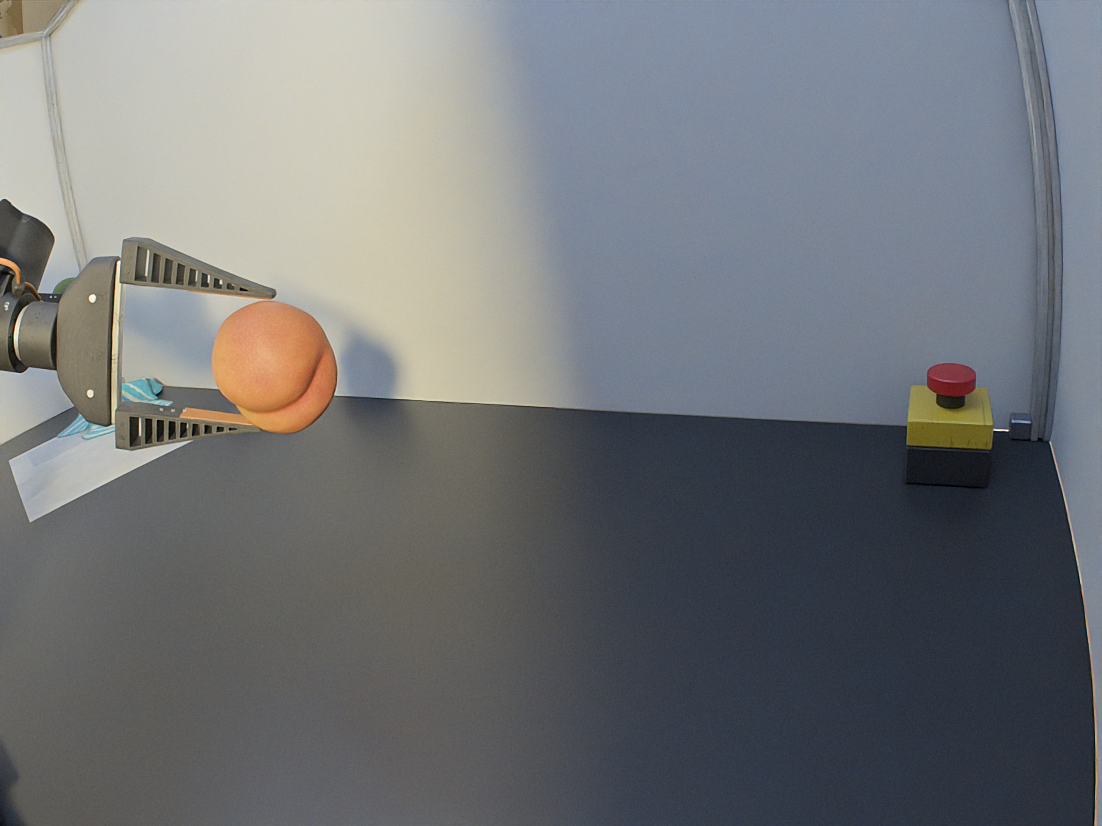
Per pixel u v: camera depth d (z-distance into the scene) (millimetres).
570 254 652
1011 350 466
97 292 388
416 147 691
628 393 682
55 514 693
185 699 370
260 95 777
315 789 296
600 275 645
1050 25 305
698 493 516
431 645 402
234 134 830
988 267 454
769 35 472
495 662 379
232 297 967
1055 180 380
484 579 462
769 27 469
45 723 341
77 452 916
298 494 642
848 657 320
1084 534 314
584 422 685
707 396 638
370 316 825
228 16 752
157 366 1195
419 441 715
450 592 453
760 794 254
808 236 528
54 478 820
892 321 517
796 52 467
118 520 649
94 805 275
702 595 401
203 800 287
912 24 407
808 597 375
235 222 897
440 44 624
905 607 342
